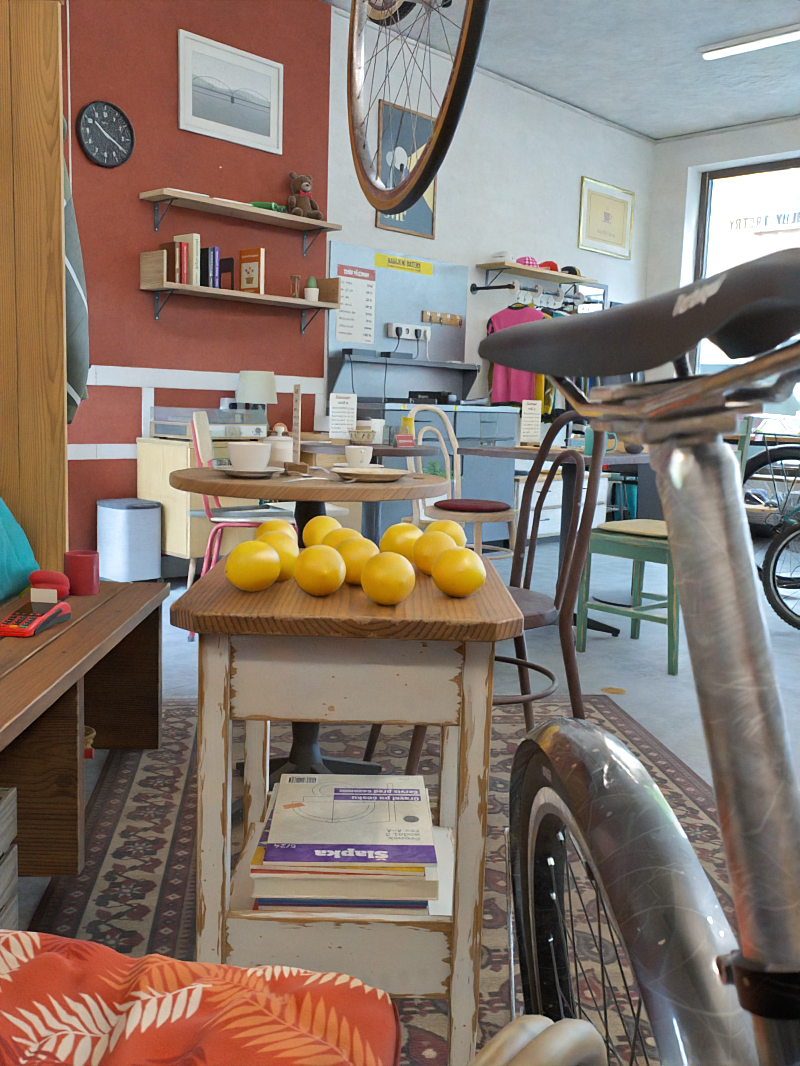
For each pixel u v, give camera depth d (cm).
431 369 624.4
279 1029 71.7
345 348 561.9
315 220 520.0
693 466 34.4
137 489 481.4
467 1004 117.4
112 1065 67.5
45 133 243.0
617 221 756.4
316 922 116.7
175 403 494.2
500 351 43.9
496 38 577.9
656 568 583.3
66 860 189.2
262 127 512.7
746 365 27.1
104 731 257.0
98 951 81.2
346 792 142.6
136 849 201.0
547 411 632.0
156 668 255.3
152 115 468.3
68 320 254.1
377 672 113.0
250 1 500.4
